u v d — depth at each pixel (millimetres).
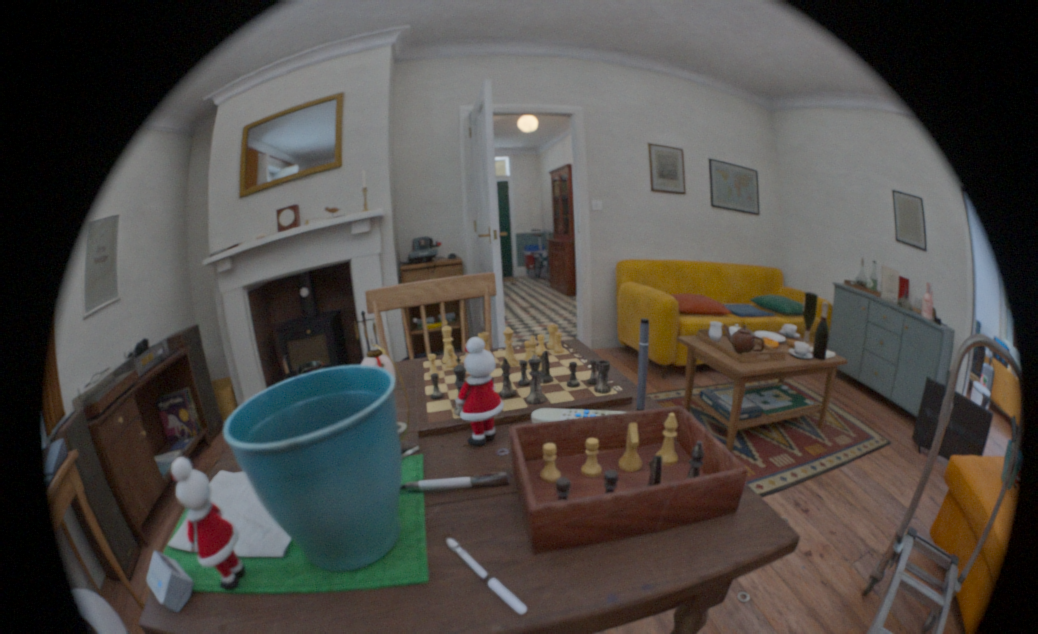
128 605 866
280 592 340
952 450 1407
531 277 7797
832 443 1874
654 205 2999
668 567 373
